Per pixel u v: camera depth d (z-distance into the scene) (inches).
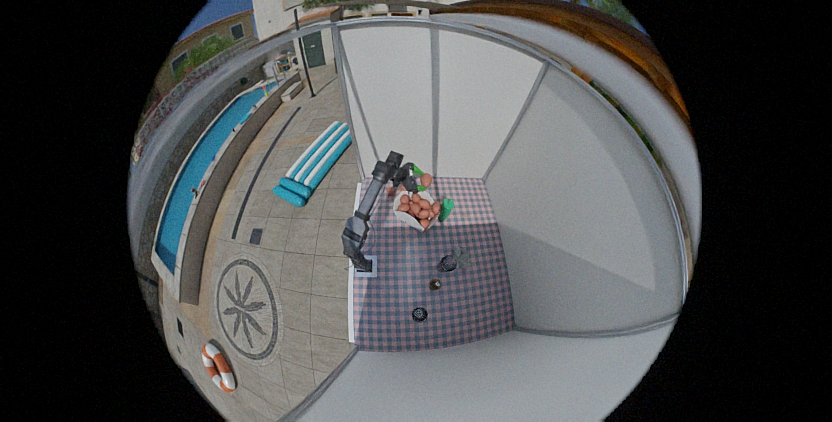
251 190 77.97
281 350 40.48
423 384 14.18
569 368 7.35
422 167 47.43
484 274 37.83
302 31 8.61
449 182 50.96
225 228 62.88
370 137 36.88
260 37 127.19
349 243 23.41
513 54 19.65
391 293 34.44
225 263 53.07
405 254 39.26
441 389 12.51
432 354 25.39
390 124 34.25
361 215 23.12
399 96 28.57
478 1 44.01
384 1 80.52
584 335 11.65
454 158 44.70
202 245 50.63
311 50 172.77
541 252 27.30
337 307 56.17
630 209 9.37
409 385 14.03
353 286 34.33
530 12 28.71
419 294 34.80
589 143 15.66
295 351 42.22
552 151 24.10
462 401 9.27
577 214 19.20
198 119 80.80
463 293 35.35
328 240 69.91
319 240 69.37
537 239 28.86
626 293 7.57
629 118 48.67
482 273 37.94
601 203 14.49
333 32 15.51
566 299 18.64
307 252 65.86
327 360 43.45
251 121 96.37
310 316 52.19
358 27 16.12
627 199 9.89
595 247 15.04
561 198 22.82
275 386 27.75
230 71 3.68
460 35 18.13
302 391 31.30
